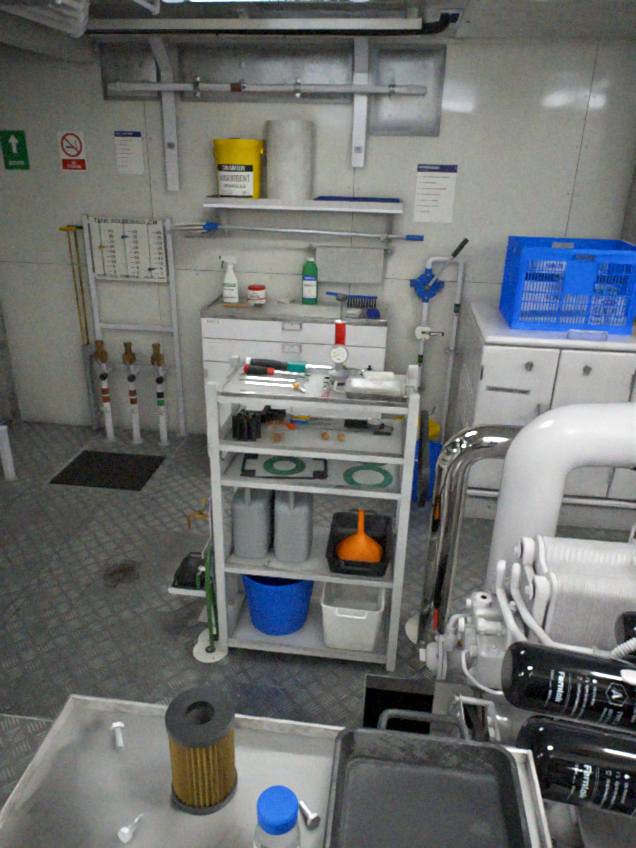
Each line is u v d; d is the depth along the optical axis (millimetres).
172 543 2938
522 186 3256
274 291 3640
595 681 1246
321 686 2170
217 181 3241
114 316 3827
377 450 1956
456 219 3360
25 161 3528
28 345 3978
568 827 1312
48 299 3839
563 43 2988
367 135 3256
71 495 3323
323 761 745
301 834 665
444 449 2102
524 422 2927
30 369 4043
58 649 2304
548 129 3140
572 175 3207
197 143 3378
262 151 3195
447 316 3568
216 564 2151
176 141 3331
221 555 2134
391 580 2088
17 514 3141
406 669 2249
